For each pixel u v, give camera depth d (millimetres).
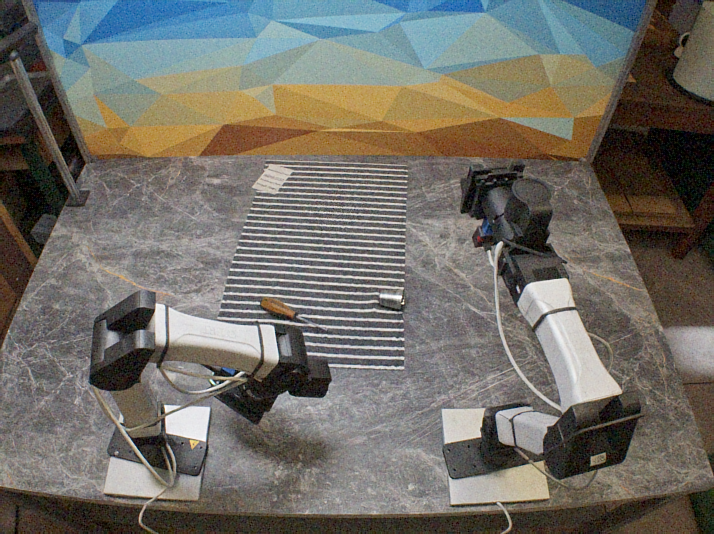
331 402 1027
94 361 612
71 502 1564
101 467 919
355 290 1204
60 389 1020
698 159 2318
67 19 1141
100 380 618
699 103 1634
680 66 1664
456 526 1359
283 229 1324
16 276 1524
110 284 1204
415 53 1262
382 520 1370
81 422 976
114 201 1391
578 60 1262
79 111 1368
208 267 1243
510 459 907
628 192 2214
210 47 1237
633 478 919
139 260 1254
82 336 1108
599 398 561
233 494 902
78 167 2123
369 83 1333
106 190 1421
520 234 696
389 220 1351
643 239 2394
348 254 1274
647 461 940
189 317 660
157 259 1257
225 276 1227
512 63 1278
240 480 920
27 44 1826
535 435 703
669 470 925
